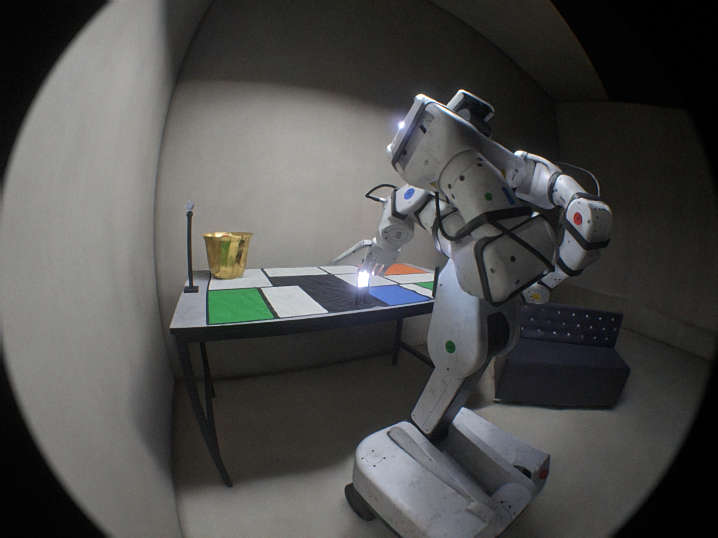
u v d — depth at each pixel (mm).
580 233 467
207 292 916
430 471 628
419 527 429
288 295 979
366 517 665
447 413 668
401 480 594
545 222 314
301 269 1439
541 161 586
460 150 340
